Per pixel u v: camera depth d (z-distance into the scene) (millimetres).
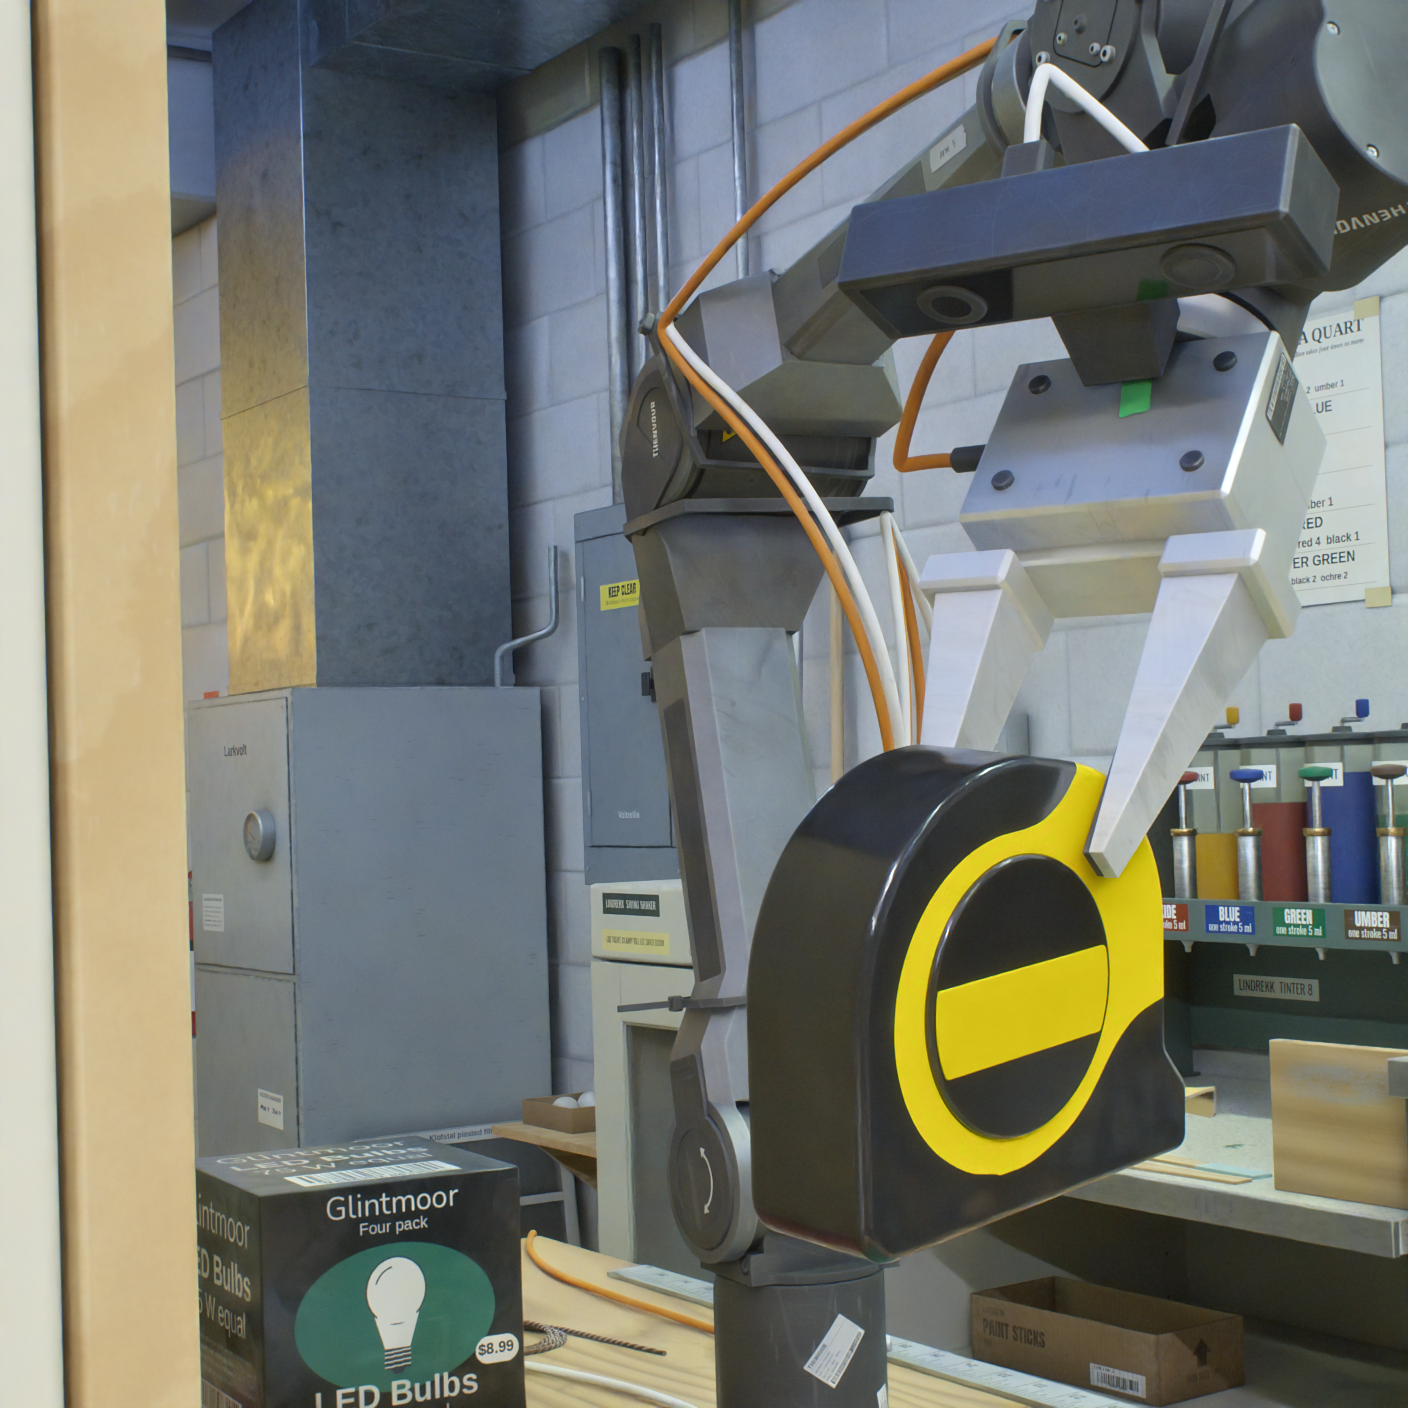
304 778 4757
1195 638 558
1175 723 552
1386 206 588
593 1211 4987
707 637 914
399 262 4975
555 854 5103
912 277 600
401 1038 4853
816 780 4292
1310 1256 3285
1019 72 701
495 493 5080
